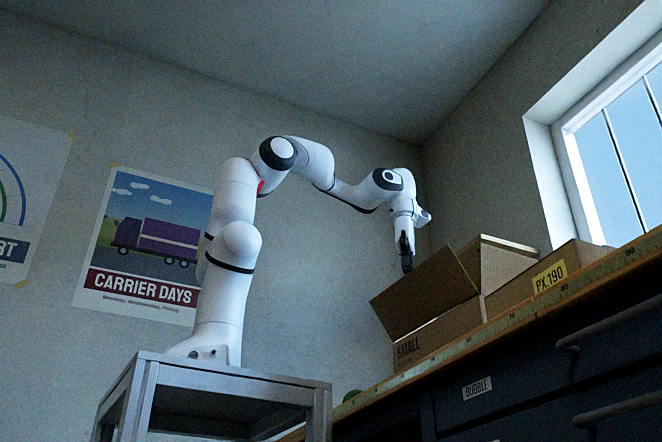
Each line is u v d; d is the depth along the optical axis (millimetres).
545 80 2011
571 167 1973
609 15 1792
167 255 1911
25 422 1499
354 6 2112
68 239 1792
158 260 1888
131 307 1771
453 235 2326
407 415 1016
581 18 1911
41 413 1525
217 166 2188
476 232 2182
